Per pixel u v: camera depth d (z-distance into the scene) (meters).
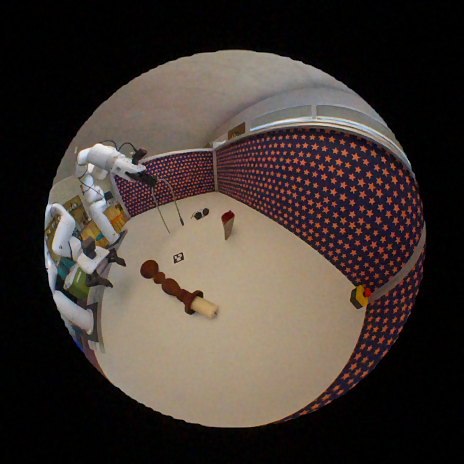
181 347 0.116
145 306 0.174
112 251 0.151
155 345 0.097
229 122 1.161
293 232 0.466
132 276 0.239
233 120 1.058
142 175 0.181
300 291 0.236
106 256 0.121
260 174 0.496
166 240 0.415
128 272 0.247
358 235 0.171
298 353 0.097
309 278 0.267
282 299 0.225
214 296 0.238
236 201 0.825
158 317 0.163
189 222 0.543
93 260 0.073
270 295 0.239
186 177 0.848
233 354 0.119
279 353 0.110
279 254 0.360
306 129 0.156
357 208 0.153
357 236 0.176
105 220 0.257
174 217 0.606
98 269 0.084
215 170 0.952
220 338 0.151
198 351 0.117
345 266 0.237
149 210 0.789
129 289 0.197
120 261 0.154
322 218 0.299
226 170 0.787
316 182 0.261
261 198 0.582
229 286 0.264
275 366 0.083
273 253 0.364
